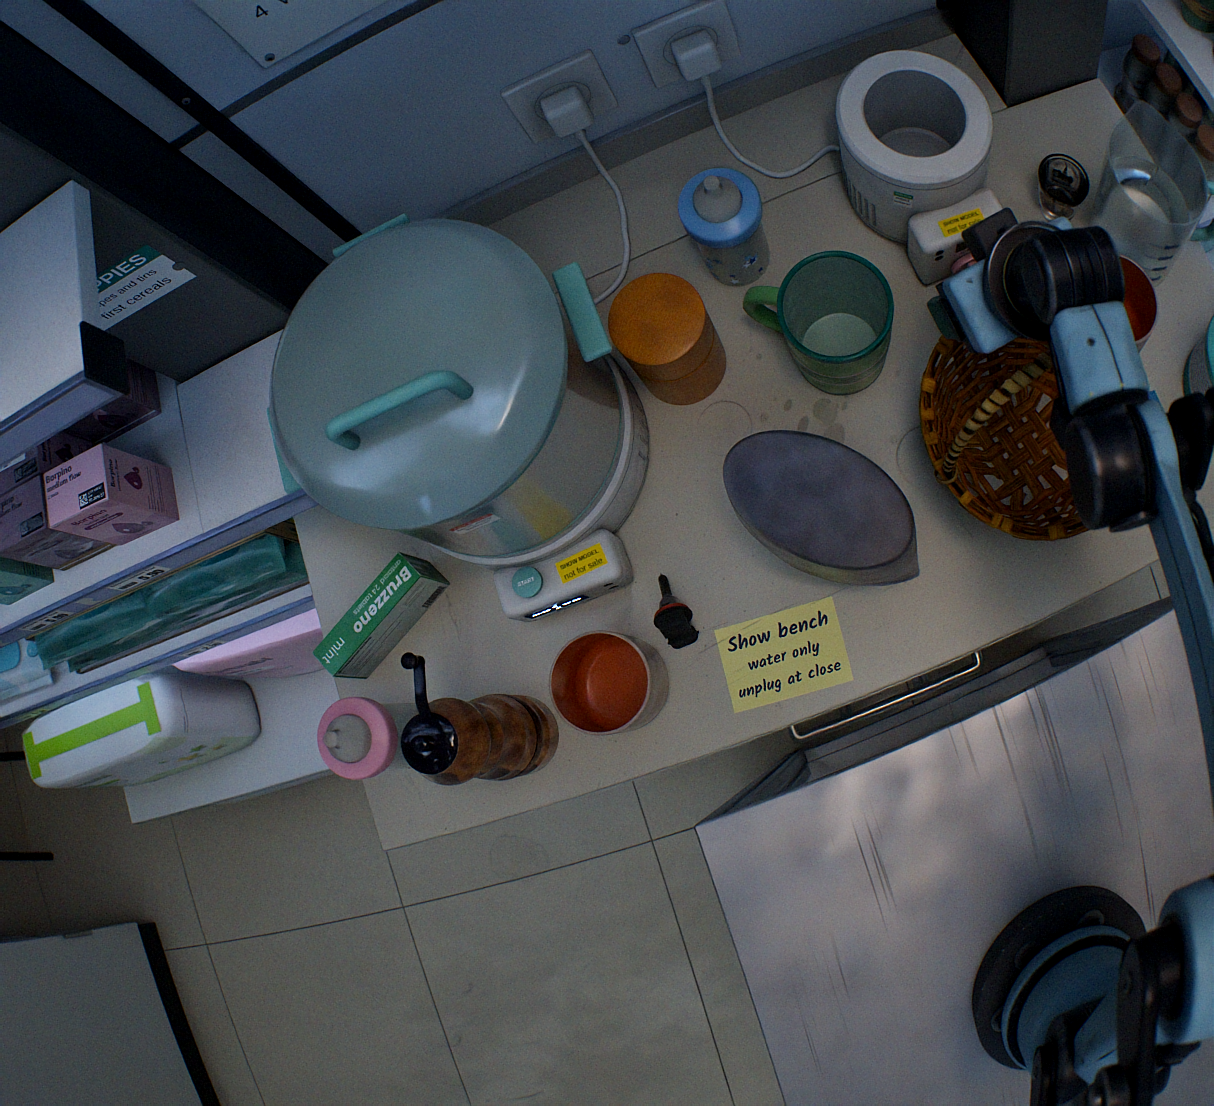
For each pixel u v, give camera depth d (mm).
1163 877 569
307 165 796
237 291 756
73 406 539
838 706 745
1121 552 677
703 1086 1483
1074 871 607
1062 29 672
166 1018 1767
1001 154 776
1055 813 627
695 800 1619
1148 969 237
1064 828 620
